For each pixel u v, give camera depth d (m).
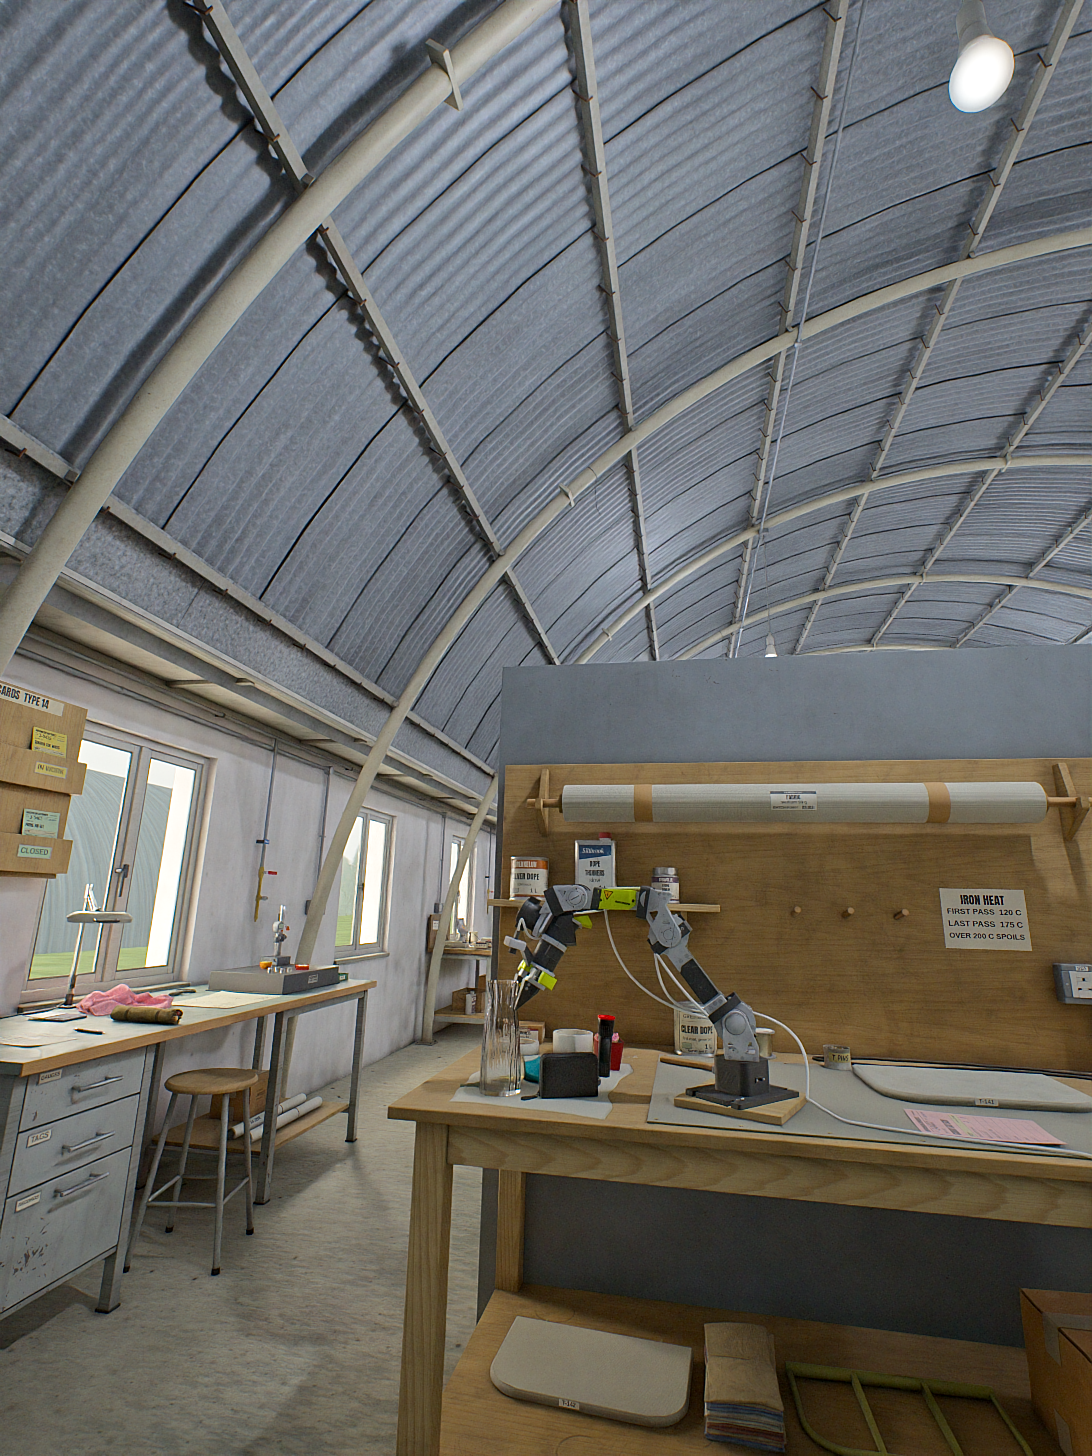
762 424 5.514
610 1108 1.298
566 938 1.453
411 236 2.698
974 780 1.925
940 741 1.996
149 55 1.801
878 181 3.861
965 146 3.807
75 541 2.090
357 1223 2.736
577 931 2.029
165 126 1.925
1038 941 1.801
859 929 1.889
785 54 3.054
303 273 2.466
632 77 2.809
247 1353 1.935
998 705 1.990
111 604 2.423
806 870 1.951
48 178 1.770
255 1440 1.624
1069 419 6.125
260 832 4.076
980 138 3.781
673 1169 1.209
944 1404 1.404
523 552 4.937
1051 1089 1.448
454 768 5.902
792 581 8.754
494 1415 1.343
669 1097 1.371
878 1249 1.731
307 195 2.185
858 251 4.247
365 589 3.754
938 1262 1.701
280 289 2.446
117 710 3.062
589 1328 1.630
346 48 2.124
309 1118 3.434
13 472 1.996
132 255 2.026
